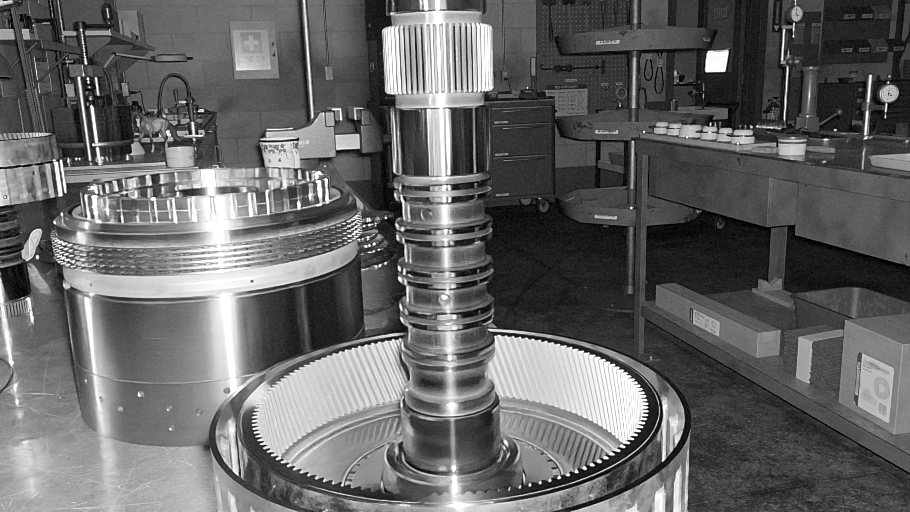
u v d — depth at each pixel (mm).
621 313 3855
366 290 989
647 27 3778
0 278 913
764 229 5709
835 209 2117
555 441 447
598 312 3882
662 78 7201
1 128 2907
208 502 503
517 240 5605
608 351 464
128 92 5915
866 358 2088
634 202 3996
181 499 508
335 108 2137
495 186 6375
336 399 468
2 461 569
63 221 600
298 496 318
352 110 2182
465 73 343
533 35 6844
